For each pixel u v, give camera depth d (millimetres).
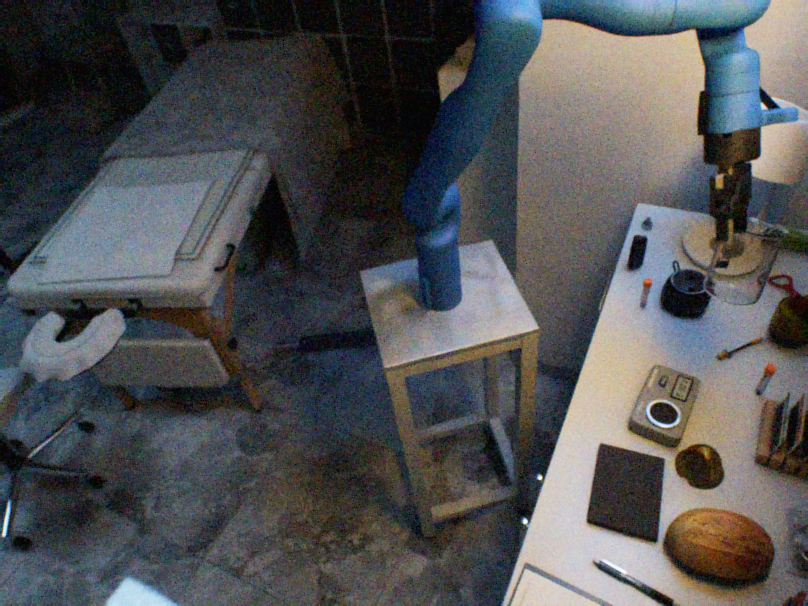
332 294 2760
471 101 881
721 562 843
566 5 811
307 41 2883
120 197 2111
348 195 3331
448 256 1235
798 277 1295
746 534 852
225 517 2022
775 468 991
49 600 1889
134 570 1927
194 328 1962
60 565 1969
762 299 1262
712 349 1185
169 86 2743
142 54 4436
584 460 1047
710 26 786
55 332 1719
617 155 1536
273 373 2457
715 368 1152
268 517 2003
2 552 2027
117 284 1801
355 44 3445
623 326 1255
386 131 3803
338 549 1896
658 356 1188
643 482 990
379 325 1337
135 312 1816
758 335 1196
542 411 2172
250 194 2115
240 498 2066
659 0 775
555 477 1031
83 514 2095
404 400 1343
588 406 1125
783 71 1239
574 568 920
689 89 1346
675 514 960
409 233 3019
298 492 2056
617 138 1504
